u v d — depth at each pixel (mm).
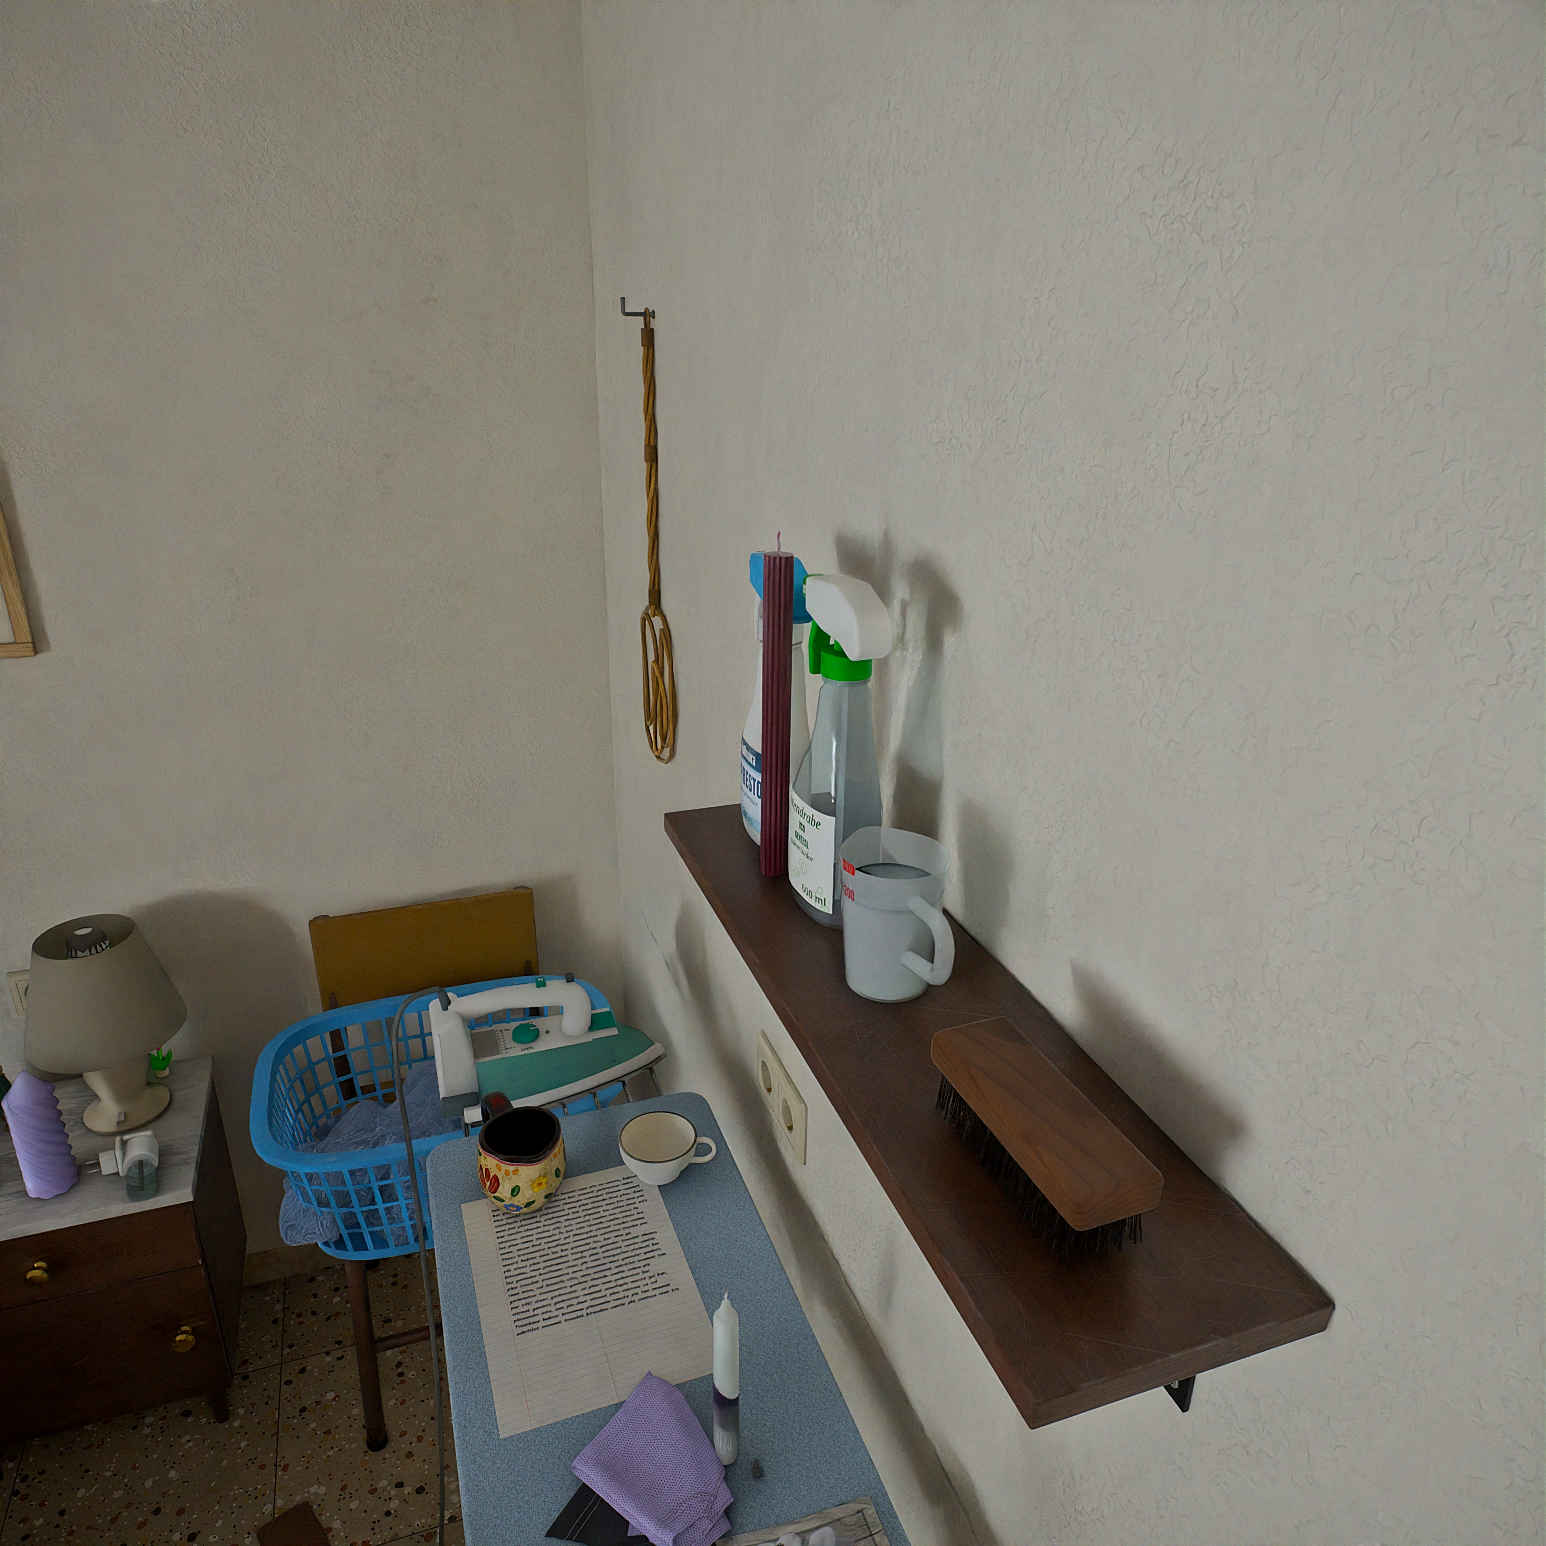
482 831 2066
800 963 788
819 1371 1067
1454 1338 468
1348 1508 537
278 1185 2193
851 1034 713
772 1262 1187
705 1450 971
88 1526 1802
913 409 822
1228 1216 575
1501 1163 438
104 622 1736
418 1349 2112
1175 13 530
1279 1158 553
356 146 1620
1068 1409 486
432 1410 1998
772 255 1048
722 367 1225
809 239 963
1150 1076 645
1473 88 398
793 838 845
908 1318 1037
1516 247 390
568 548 1930
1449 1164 460
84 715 1775
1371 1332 510
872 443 893
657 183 1380
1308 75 463
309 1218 1682
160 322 1620
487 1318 1117
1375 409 452
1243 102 497
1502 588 410
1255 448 514
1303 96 467
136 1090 1850
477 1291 1147
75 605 1715
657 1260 1187
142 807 1854
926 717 860
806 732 918
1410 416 437
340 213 1644
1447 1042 454
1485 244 401
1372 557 461
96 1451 1918
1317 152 464
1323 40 455
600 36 1560
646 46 1356
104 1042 1728
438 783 2005
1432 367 426
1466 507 419
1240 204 506
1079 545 650
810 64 920
